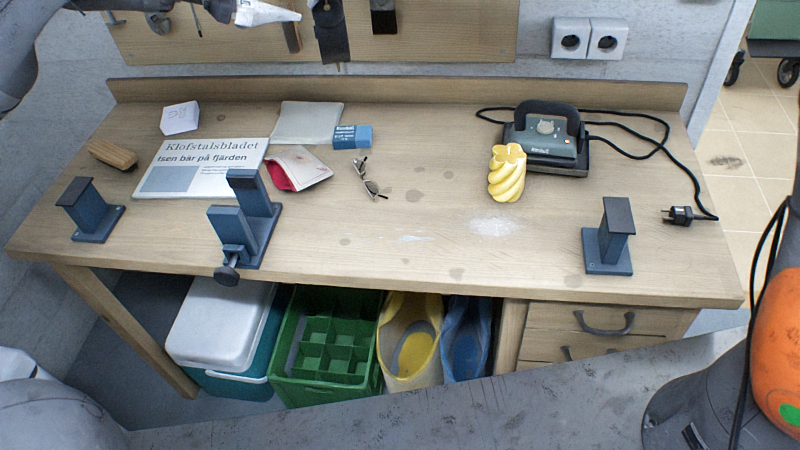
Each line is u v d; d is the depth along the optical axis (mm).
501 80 1151
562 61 1116
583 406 808
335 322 1738
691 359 844
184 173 1107
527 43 1095
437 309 1384
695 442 651
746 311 1753
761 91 2599
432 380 1506
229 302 1533
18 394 433
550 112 973
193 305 1534
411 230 963
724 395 607
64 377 1759
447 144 1120
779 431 556
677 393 727
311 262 929
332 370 1715
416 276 893
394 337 1707
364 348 1646
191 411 1658
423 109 1211
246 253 904
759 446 566
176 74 1274
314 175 1041
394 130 1166
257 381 1473
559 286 858
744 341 628
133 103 1331
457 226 962
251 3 655
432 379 1503
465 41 1096
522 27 1068
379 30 1057
